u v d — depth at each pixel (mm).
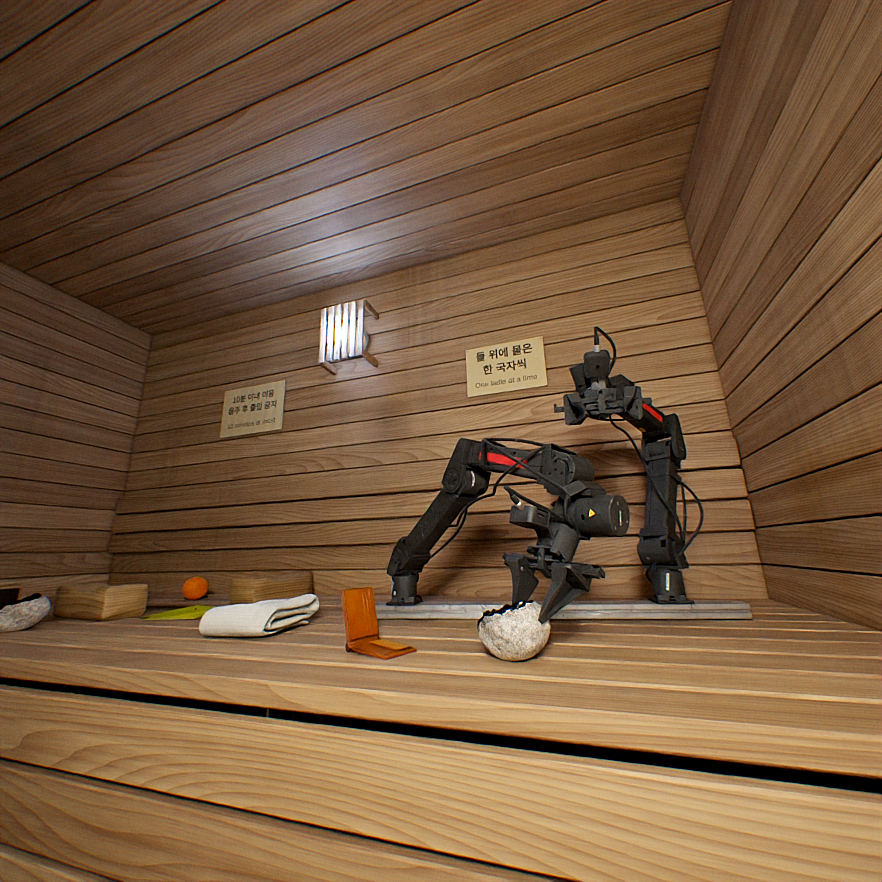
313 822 440
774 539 1039
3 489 1623
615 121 1205
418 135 1229
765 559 1104
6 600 1094
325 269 1798
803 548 906
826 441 780
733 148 1018
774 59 807
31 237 1574
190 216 1498
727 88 1013
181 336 2201
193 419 2018
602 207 1510
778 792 328
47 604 960
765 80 845
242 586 1259
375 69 1058
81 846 529
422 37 995
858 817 309
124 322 2147
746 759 342
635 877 343
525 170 1353
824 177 701
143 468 2052
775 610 914
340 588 1540
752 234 972
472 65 1055
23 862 554
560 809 371
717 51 1040
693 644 627
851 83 619
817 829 315
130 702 574
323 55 1025
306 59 1033
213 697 523
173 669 569
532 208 1505
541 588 1309
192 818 487
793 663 516
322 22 962
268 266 1769
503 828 382
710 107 1124
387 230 1589
